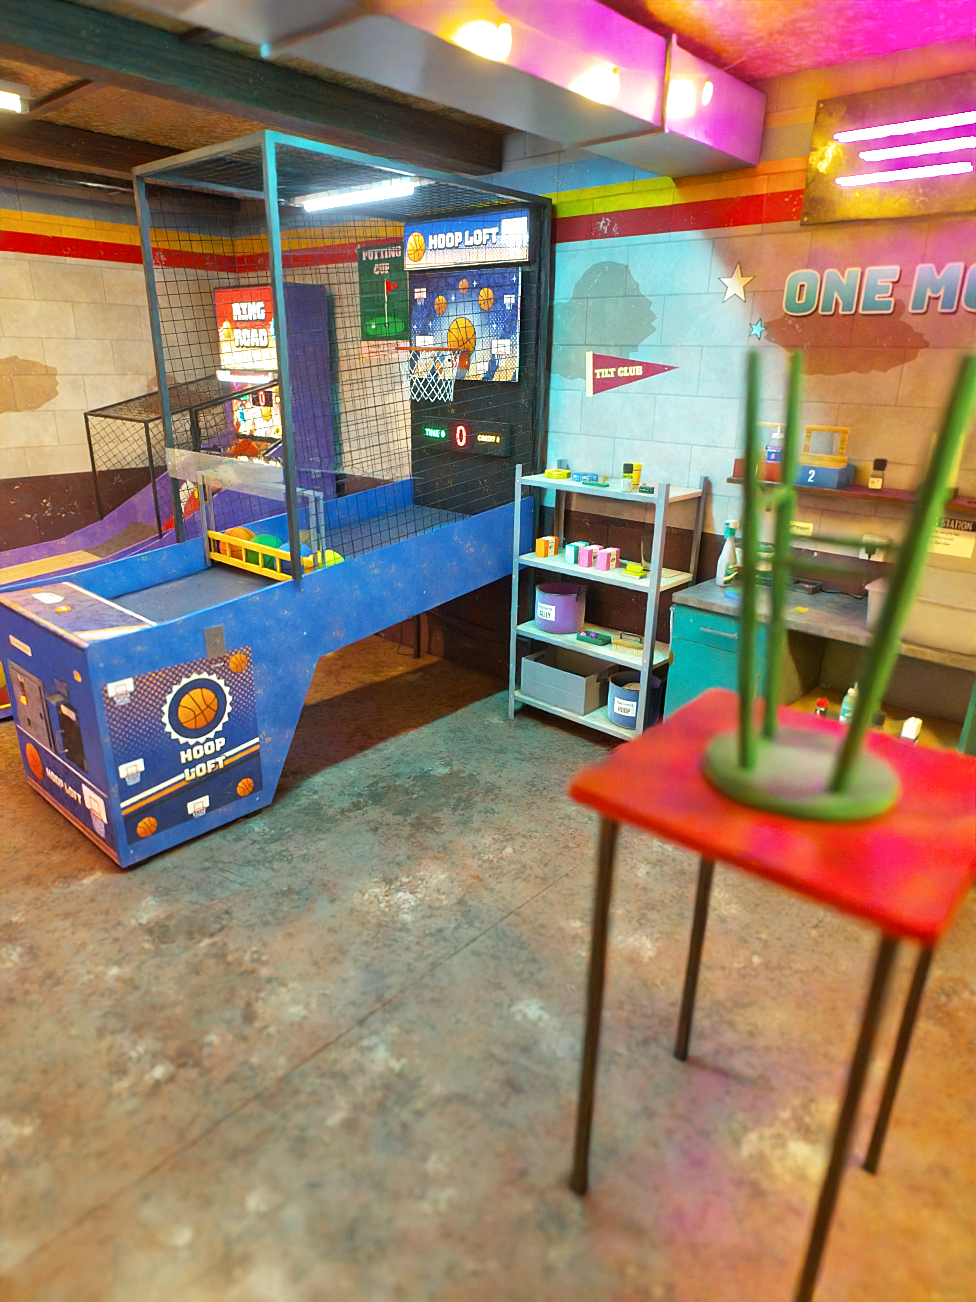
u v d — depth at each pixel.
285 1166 1.872
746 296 3.235
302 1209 1.779
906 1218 1.783
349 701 4.388
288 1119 1.987
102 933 2.609
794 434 1.433
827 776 1.430
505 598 4.545
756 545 1.286
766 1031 2.275
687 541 3.687
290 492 2.995
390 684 4.625
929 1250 1.720
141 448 5.290
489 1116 2.005
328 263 4.834
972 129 2.608
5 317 4.543
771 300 3.174
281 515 4.034
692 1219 1.773
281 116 3.025
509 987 2.416
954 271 2.747
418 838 3.154
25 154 3.705
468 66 2.083
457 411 4.261
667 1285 1.646
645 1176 1.864
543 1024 2.284
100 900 2.765
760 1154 1.921
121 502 5.282
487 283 3.856
